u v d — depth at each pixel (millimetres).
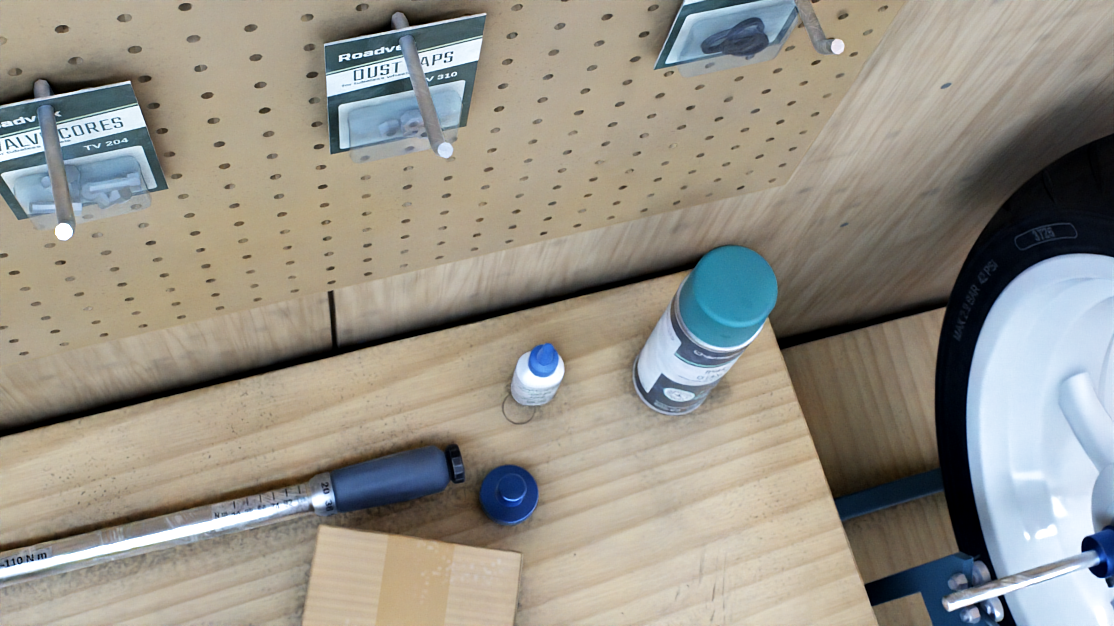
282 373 1059
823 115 886
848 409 1501
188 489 1020
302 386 1058
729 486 1077
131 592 989
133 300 833
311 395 1056
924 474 1457
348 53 602
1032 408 1212
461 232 890
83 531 999
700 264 902
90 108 581
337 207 794
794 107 859
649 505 1063
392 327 1088
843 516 1429
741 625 1041
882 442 1493
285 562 1011
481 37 625
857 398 1507
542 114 759
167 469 1022
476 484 1050
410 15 619
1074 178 1010
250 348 1034
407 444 1054
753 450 1090
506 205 869
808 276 1320
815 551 1069
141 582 992
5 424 1030
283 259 843
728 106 826
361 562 910
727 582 1051
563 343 1099
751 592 1051
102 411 1069
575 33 682
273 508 993
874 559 1447
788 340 1555
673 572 1048
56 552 965
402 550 916
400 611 903
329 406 1055
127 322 864
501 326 1097
